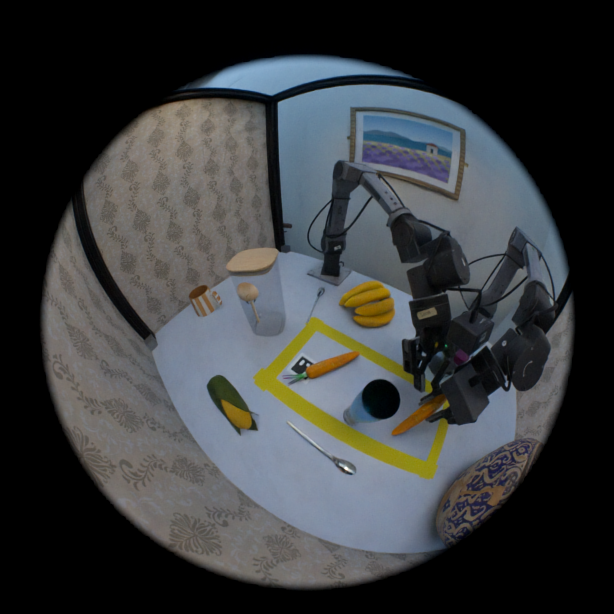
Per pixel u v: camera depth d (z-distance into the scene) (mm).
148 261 316
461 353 255
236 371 358
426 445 218
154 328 421
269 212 640
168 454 122
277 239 763
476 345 117
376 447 238
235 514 97
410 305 231
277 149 405
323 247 545
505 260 172
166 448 130
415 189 479
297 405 309
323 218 903
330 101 248
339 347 407
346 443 251
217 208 433
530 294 57
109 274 195
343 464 220
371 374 352
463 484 78
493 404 220
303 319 473
